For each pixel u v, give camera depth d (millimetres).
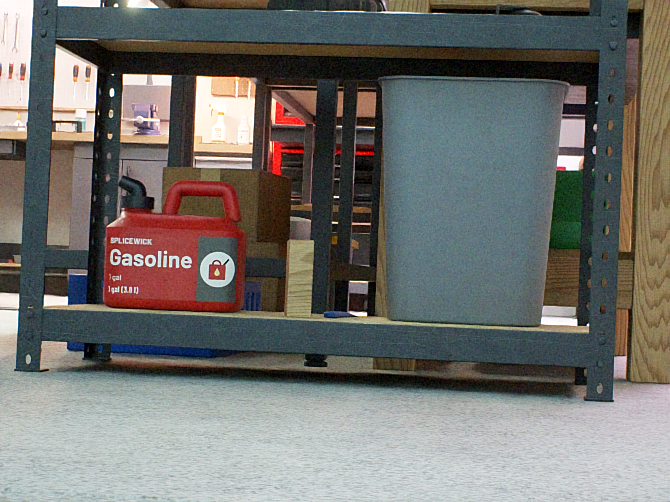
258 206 3414
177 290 2337
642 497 1147
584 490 1173
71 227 8199
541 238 2257
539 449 1459
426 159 2262
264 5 3793
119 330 2222
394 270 2284
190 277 2338
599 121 2140
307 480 1163
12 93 8894
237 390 2048
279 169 8152
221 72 2599
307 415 1718
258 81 5004
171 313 2227
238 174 3425
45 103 2243
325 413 1753
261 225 3443
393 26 2182
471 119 2251
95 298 2631
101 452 1284
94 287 2632
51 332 2235
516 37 2160
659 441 1589
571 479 1238
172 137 3861
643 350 2624
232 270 2347
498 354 2151
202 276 2337
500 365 3001
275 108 8717
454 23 2171
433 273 2266
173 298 2337
